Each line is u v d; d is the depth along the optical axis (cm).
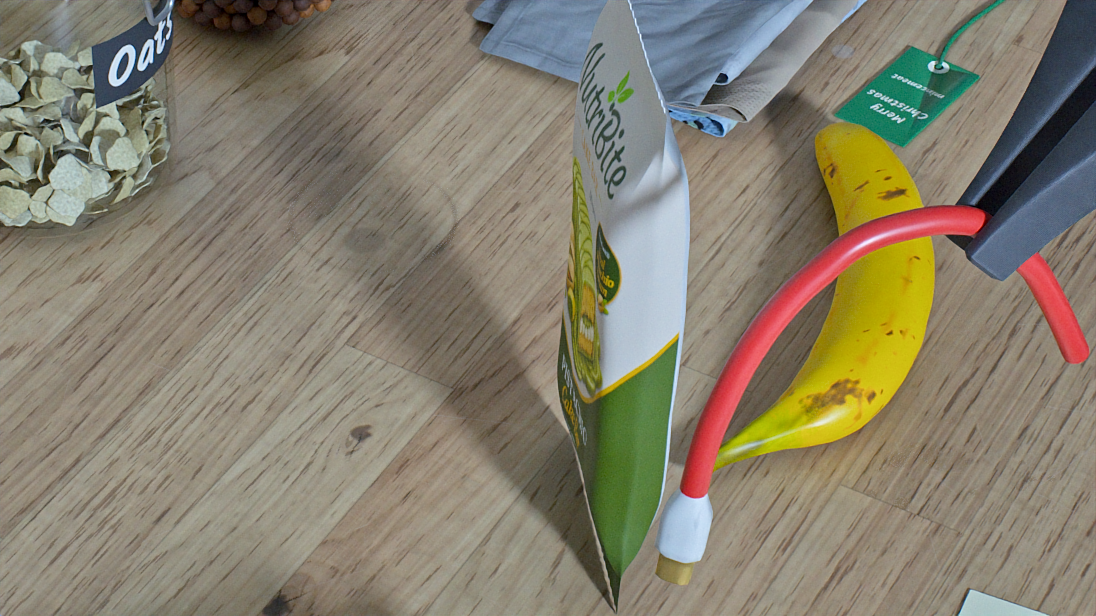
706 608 86.9
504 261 99.9
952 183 103.7
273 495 90.5
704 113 105.8
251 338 96.4
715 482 91.3
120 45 96.6
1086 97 72.2
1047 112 72.0
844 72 109.1
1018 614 86.8
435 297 98.3
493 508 90.2
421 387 94.6
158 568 87.9
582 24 109.4
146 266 99.3
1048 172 71.1
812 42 108.5
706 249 100.6
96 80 96.6
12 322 96.9
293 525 89.5
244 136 105.3
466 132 105.7
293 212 101.8
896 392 94.8
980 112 107.2
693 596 87.3
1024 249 72.2
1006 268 72.3
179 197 102.4
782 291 71.1
